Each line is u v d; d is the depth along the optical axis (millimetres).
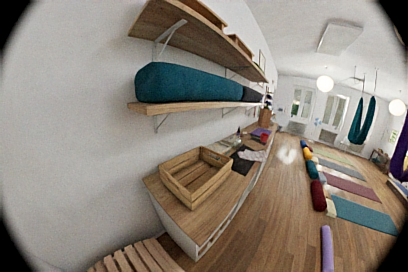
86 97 291
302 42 1365
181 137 788
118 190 491
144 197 649
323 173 1726
